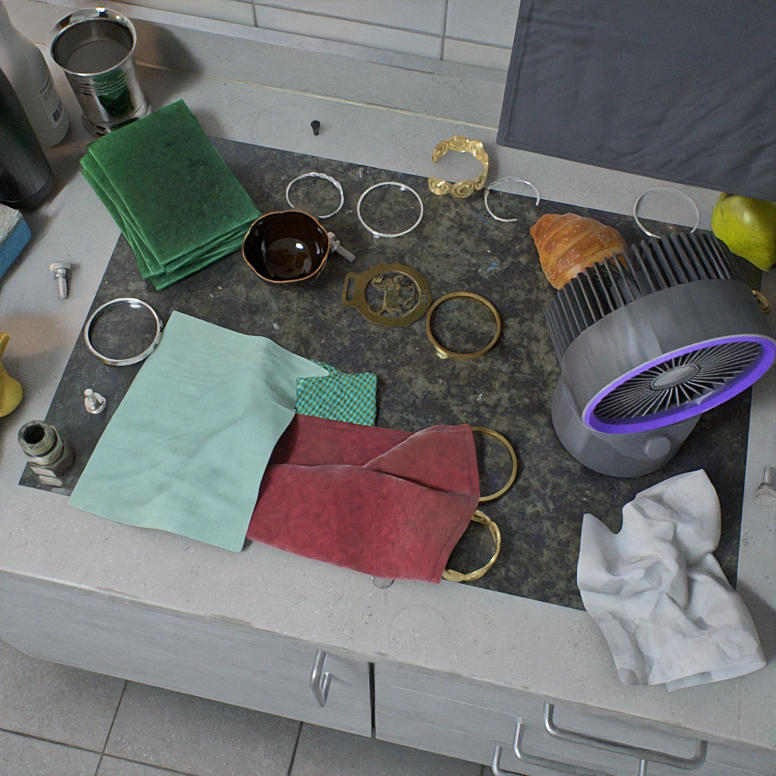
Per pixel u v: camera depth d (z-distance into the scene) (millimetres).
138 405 968
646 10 631
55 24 1033
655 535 861
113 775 1672
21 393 959
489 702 1072
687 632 848
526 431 962
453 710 1174
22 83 1010
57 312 1013
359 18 1043
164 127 1067
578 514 927
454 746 1467
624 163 761
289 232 1020
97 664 1542
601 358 768
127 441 950
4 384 943
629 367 750
